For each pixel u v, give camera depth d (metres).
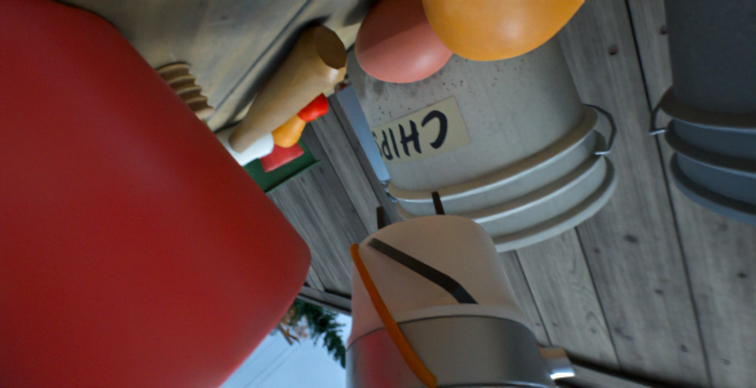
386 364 0.098
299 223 1.474
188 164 0.078
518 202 0.277
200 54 0.148
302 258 0.099
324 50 0.180
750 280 0.472
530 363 0.096
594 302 0.664
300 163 0.861
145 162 0.070
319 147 1.044
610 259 0.596
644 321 0.615
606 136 0.500
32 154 0.058
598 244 0.596
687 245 0.502
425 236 0.138
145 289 0.062
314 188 1.207
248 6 0.126
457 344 0.095
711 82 0.200
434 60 0.190
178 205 0.071
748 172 0.190
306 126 1.031
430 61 0.189
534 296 0.764
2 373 0.052
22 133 0.058
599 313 0.669
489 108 0.263
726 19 0.178
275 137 0.606
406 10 0.175
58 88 0.064
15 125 0.058
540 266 0.708
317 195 1.220
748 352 0.523
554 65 0.273
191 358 0.063
